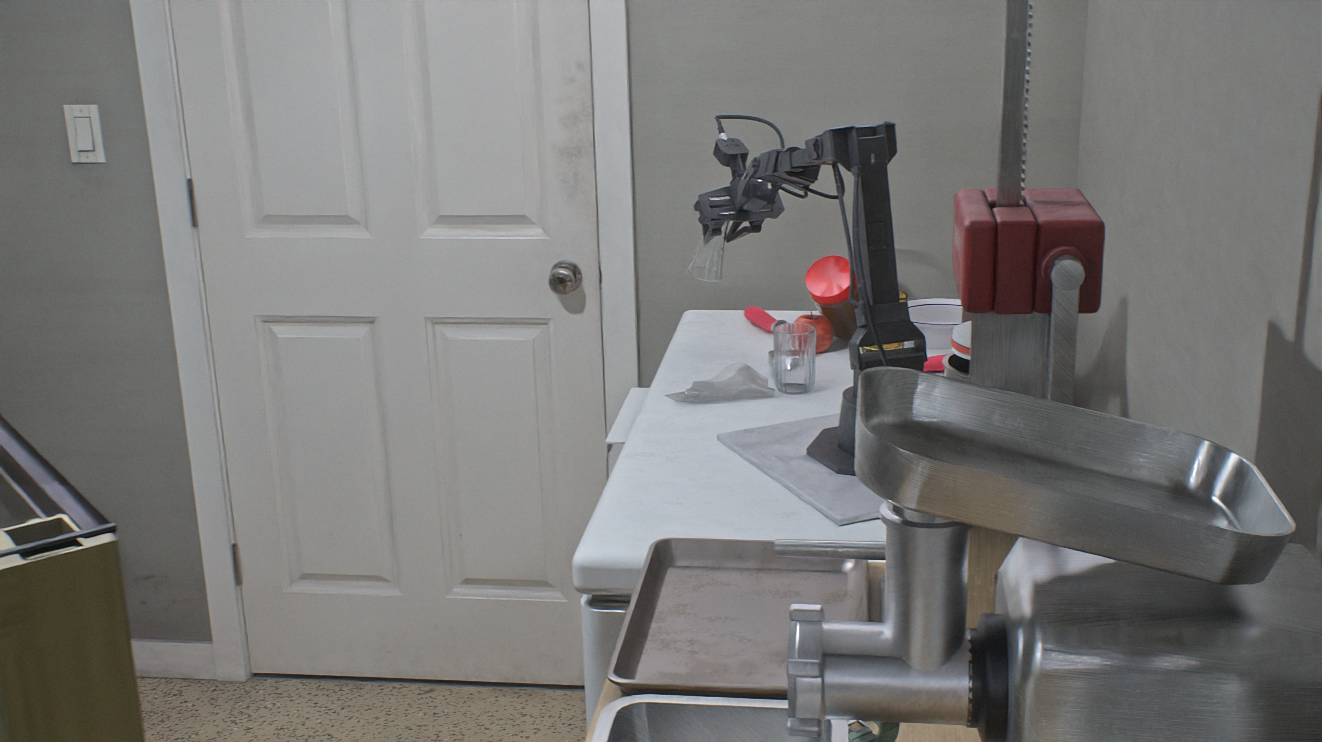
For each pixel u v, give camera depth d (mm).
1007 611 1036
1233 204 1589
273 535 3194
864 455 962
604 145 2831
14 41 2946
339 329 3045
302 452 3129
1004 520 939
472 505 3113
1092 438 1096
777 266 2873
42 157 3010
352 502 3148
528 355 2998
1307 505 1315
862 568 1582
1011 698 1004
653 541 1799
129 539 3244
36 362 3147
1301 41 1354
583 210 2892
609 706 1223
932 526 1008
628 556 1766
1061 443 1099
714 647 1472
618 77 2790
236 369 3091
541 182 2893
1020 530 941
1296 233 1358
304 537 3188
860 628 1069
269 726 3108
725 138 2438
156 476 3189
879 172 1985
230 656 3277
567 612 3155
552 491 3091
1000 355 1350
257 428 3124
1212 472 1079
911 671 1044
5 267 3092
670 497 1933
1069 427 1097
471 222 2941
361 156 2925
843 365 2467
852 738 1269
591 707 1832
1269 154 1452
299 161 2942
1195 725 961
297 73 2890
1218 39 1670
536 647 3189
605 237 2884
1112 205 2356
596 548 1784
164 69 2904
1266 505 997
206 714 3164
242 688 3265
